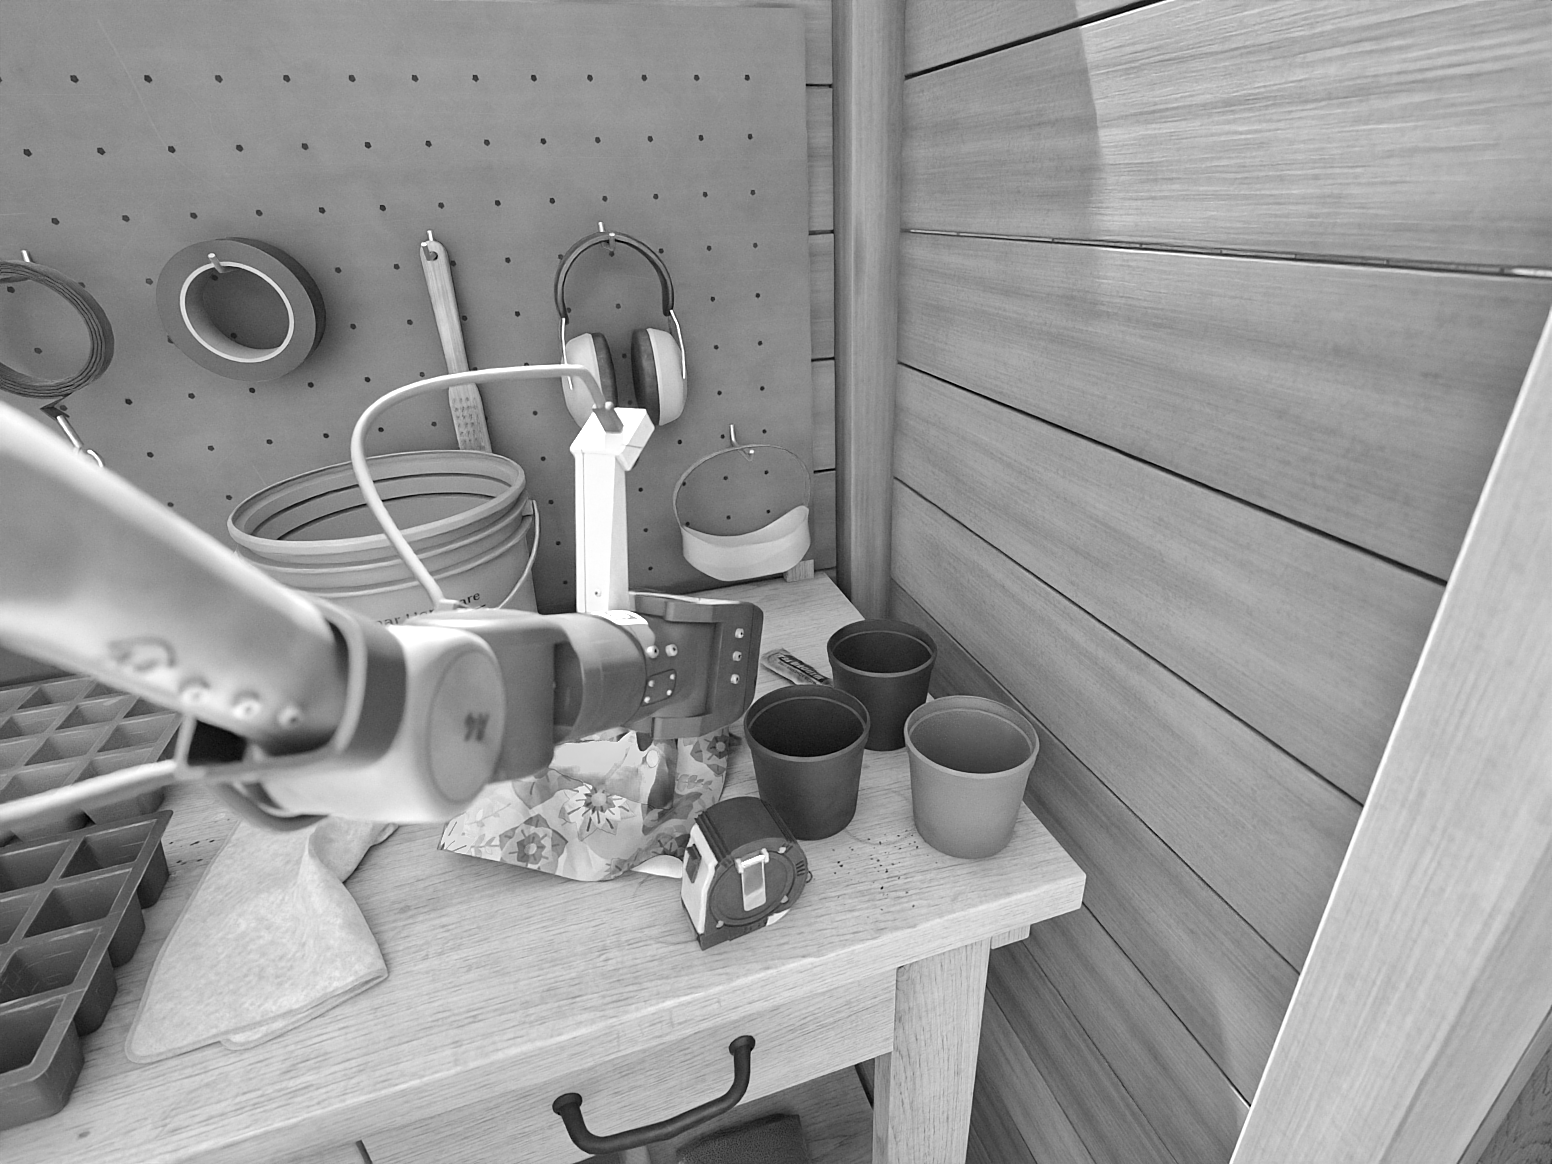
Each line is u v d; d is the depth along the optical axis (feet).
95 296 2.254
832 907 1.840
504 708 1.011
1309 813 1.554
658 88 2.466
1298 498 1.462
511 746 1.092
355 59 2.214
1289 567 1.505
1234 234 1.499
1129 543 1.920
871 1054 2.113
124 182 2.171
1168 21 1.561
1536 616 0.979
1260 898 1.711
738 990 1.682
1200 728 1.797
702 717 1.560
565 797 2.036
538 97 2.381
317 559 1.949
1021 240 2.152
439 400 2.644
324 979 1.666
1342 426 1.359
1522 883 1.045
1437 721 1.115
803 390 3.023
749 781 2.245
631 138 2.500
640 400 2.669
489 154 2.402
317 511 2.447
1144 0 1.613
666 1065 1.873
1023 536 2.357
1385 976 1.259
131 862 1.829
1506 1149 3.614
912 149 2.604
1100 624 2.084
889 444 3.130
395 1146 1.707
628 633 1.378
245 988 1.687
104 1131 1.449
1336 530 1.401
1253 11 1.388
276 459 2.567
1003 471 2.402
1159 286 1.695
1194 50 1.515
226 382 2.437
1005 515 2.433
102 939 1.636
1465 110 1.111
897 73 2.575
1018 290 2.178
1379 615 1.352
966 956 2.162
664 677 1.434
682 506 3.067
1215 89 1.486
